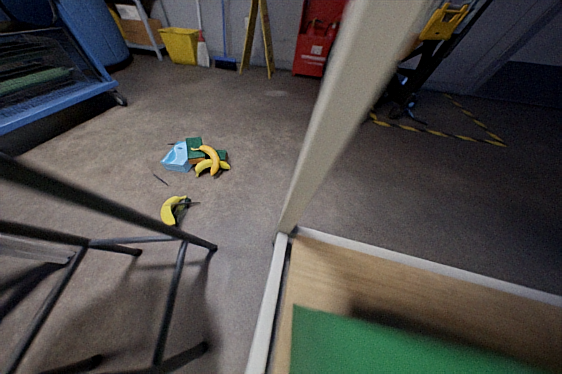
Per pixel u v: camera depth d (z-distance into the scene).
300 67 1.605
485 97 1.555
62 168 0.729
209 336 0.405
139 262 0.503
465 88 1.548
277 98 1.321
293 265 0.349
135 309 0.430
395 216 0.657
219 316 0.430
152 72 1.552
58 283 0.290
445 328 0.294
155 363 0.235
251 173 0.769
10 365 0.228
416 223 0.641
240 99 1.274
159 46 1.756
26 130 0.890
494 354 0.275
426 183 0.786
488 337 0.289
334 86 0.120
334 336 0.139
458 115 1.291
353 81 0.114
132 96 1.213
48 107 0.770
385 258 0.386
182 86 1.377
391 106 1.335
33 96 0.828
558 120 1.327
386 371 0.083
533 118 1.327
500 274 0.534
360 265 0.356
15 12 0.973
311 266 0.349
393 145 0.978
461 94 1.583
